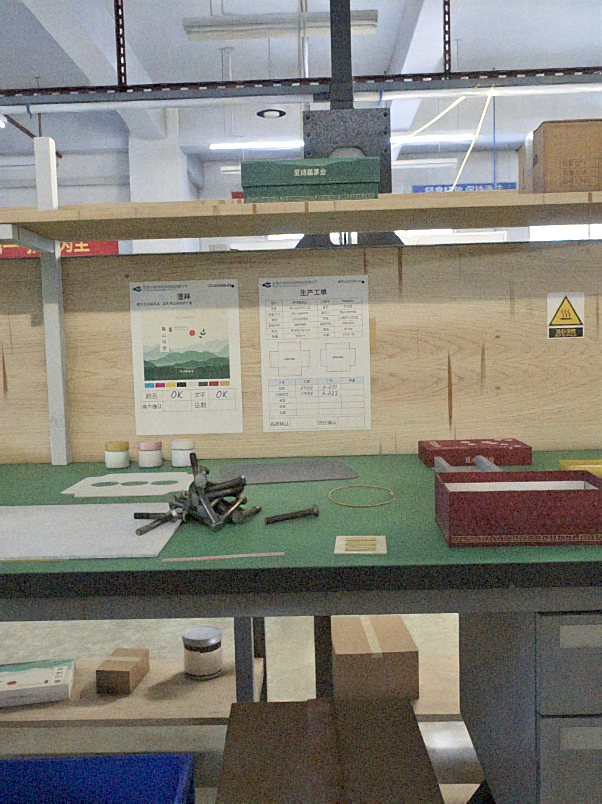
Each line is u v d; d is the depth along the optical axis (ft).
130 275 4.798
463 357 4.787
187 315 4.805
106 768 4.218
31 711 5.973
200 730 6.772
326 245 11.635
